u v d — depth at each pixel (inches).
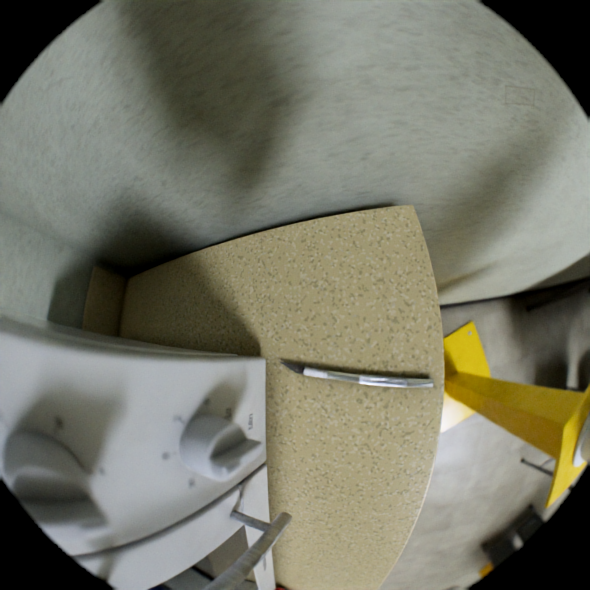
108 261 13.38
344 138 5.26
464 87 2.00
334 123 4.72
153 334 11.24
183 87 3.04
